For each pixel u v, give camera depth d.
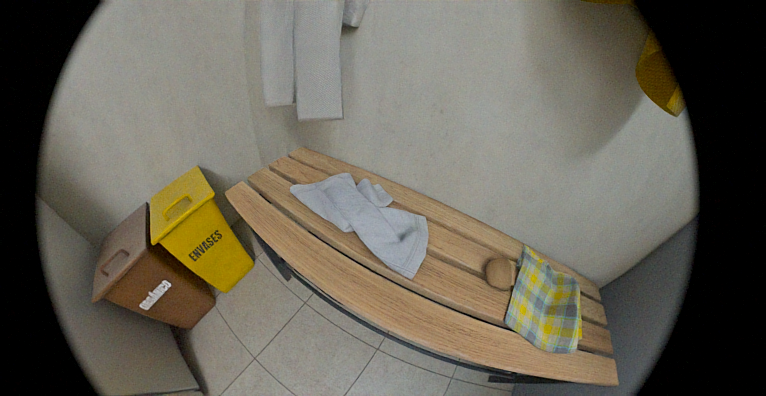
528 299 0.199
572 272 0.225
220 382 0.233
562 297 0.158
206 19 0.213
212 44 0.301
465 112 0.270
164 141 0.323
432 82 0.270
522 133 0.221
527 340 0.142
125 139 0.172
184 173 0.427
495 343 0.156
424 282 0.248
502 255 0.301
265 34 0.204
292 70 0.262
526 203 0.280
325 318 0.541
